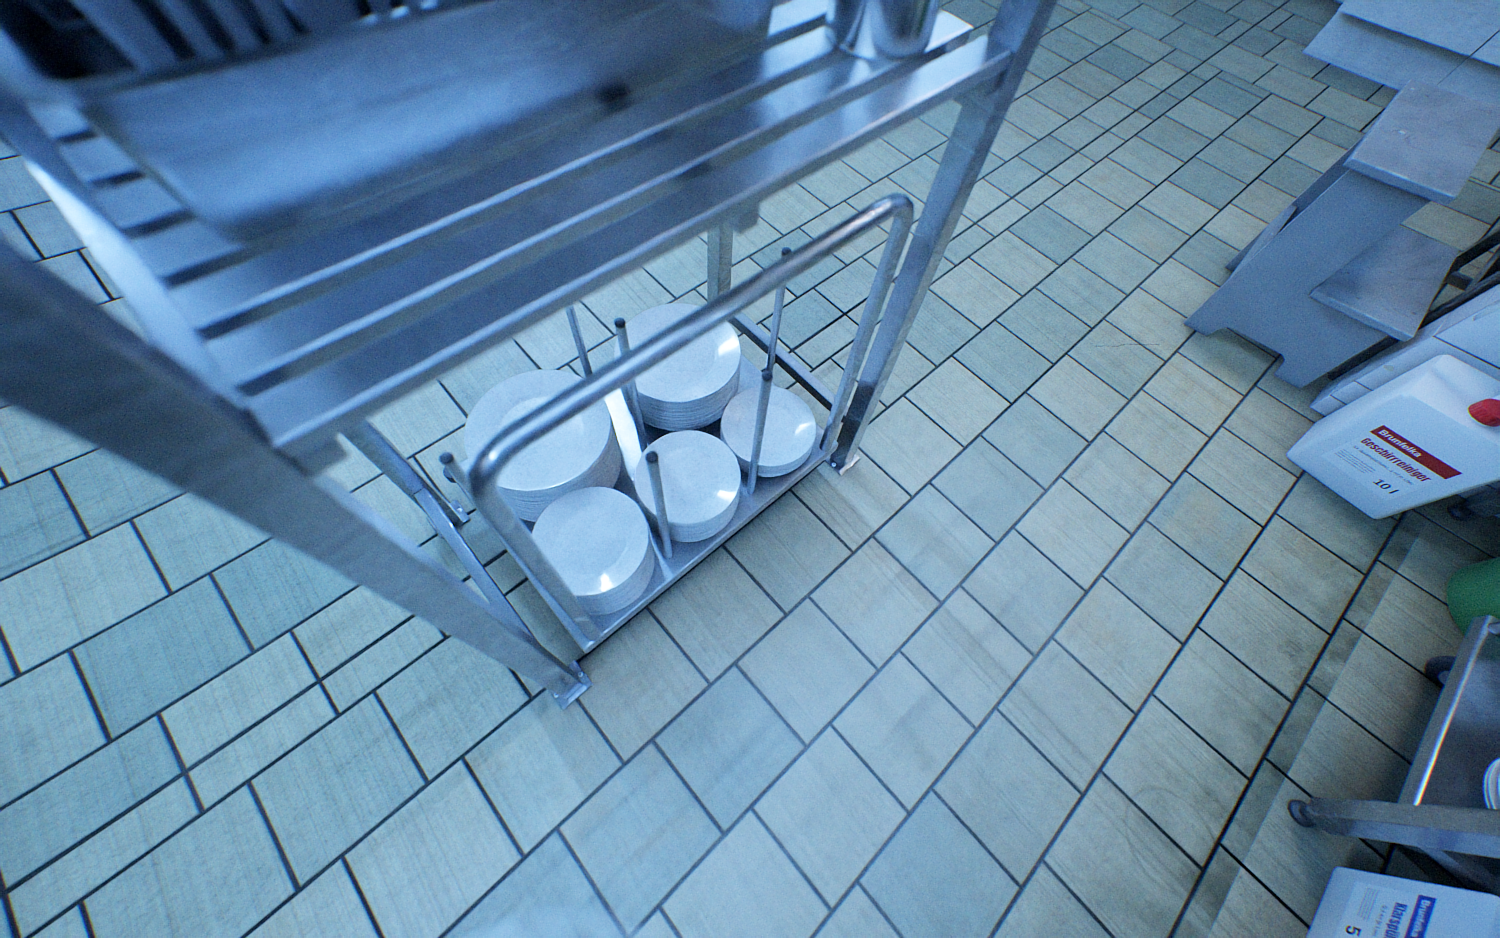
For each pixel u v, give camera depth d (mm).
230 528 1196
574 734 1065
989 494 1374
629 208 450
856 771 1072
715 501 1042
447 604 553
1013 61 595
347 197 402
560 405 497
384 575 456
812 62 554
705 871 982
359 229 401
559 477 979
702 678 1129
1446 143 1292
